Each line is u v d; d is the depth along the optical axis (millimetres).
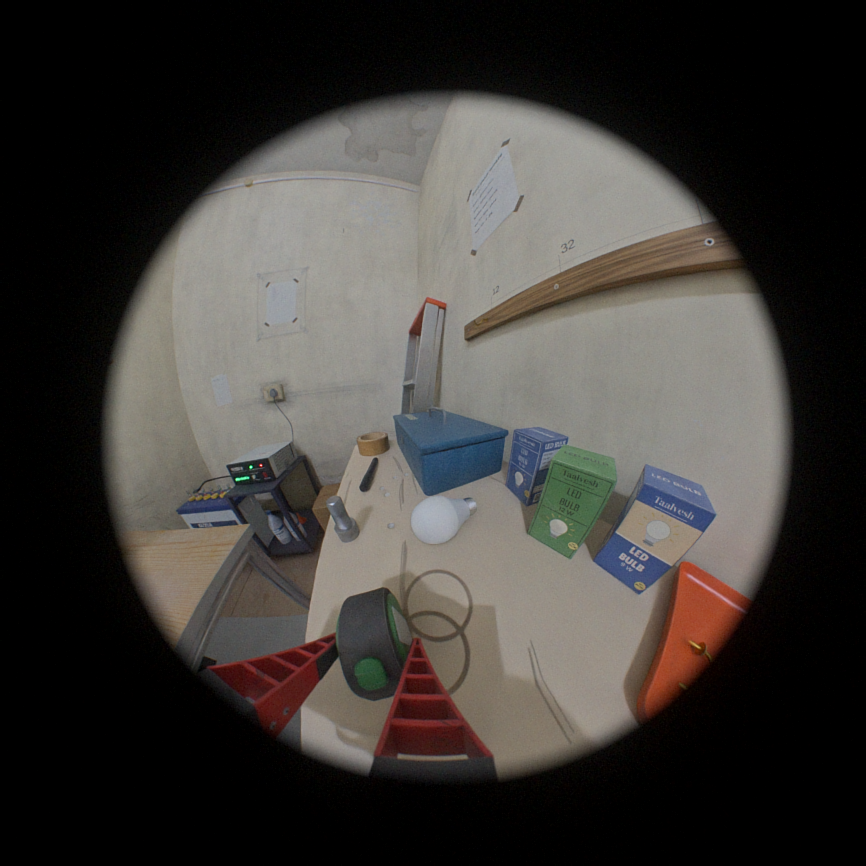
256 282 420
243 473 469
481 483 297
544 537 157
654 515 72
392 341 944
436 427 327
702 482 64
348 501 240
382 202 504
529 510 219
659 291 68
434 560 152
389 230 629
